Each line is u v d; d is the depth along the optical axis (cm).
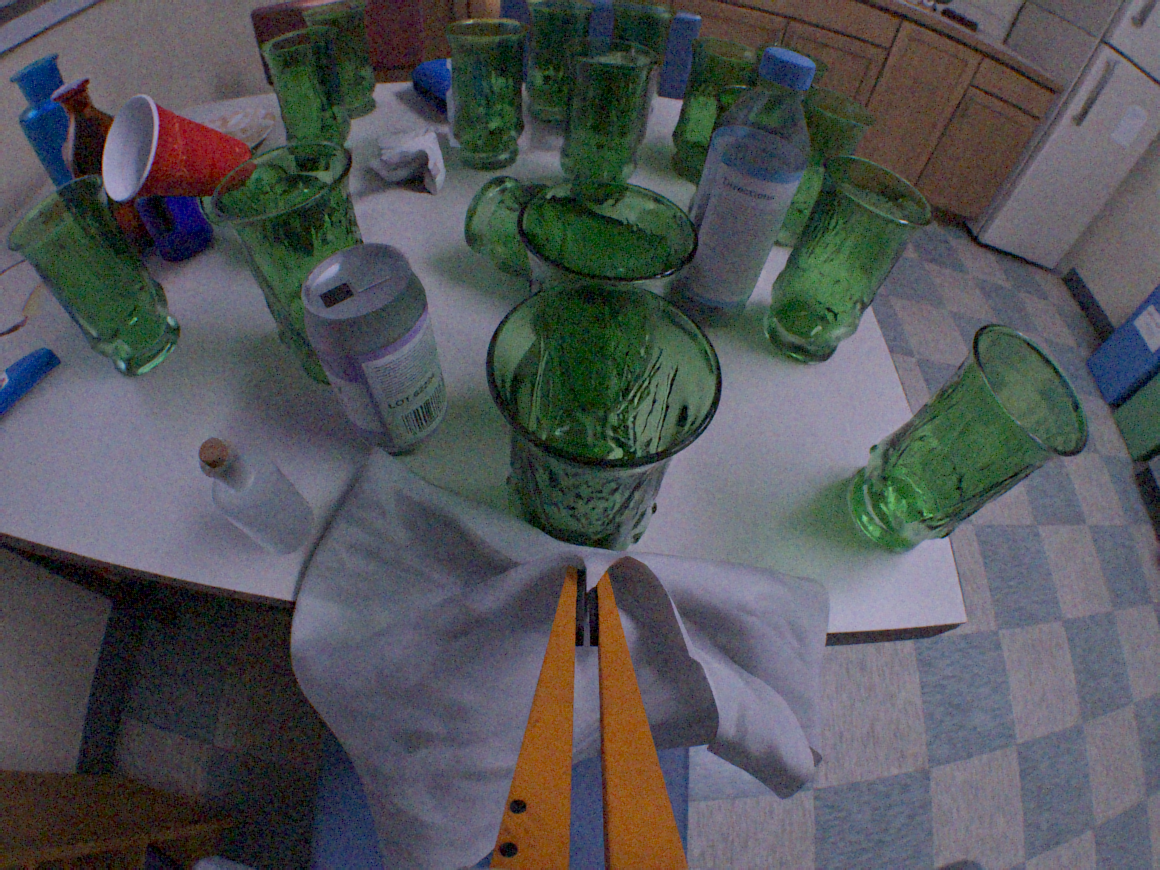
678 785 45.2
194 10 69.2
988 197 183.0
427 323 25.1
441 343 36.3
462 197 46.4
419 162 44.8
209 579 25.4
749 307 41.9
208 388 32.2
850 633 28.2
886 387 39.1
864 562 30.7
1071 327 184.2
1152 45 94.6
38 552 25.0
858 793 83.9
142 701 76.1
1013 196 174.0
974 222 202.0
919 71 142.5
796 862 76.4
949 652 101.0
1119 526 126.1
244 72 94.7
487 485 30.9
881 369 40.1
